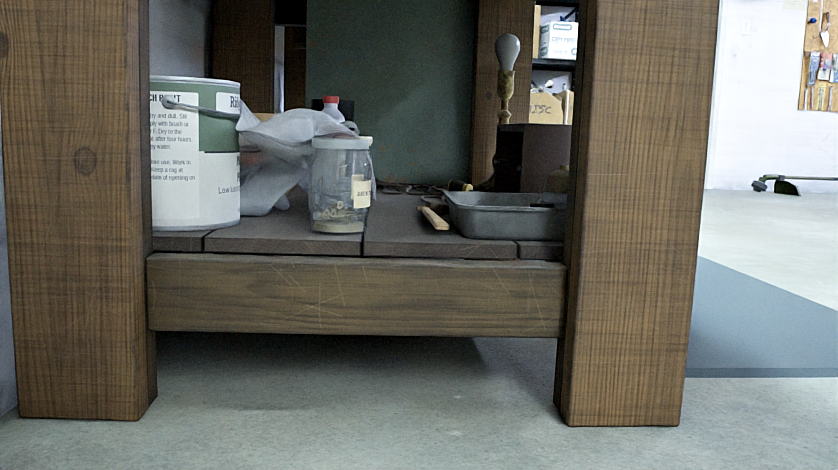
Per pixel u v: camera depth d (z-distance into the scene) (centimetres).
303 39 276.2
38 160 71.0
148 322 78.3
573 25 425.3
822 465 70.6
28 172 71.1
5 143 70.5
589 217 75.2
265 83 161.8
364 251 82.3
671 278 76.8
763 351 107.1
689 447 74.5
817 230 274.0
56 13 68.8
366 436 75.0
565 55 427.5
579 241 76.2
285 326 79.2
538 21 430.8
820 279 171.8
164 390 85.7
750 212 337.4
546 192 94.6
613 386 78.5
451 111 173.2
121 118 70.8
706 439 76.6
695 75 73.4
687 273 76.8
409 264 79.0
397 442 73.9
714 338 113.7
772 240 240.2
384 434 75.7
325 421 78.5
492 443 74.4
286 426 76.8
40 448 68.7
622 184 74.8
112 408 75.6
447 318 80.1
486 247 83.0
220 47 160.0
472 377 94.6
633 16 72.0
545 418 81.4
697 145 74.6
